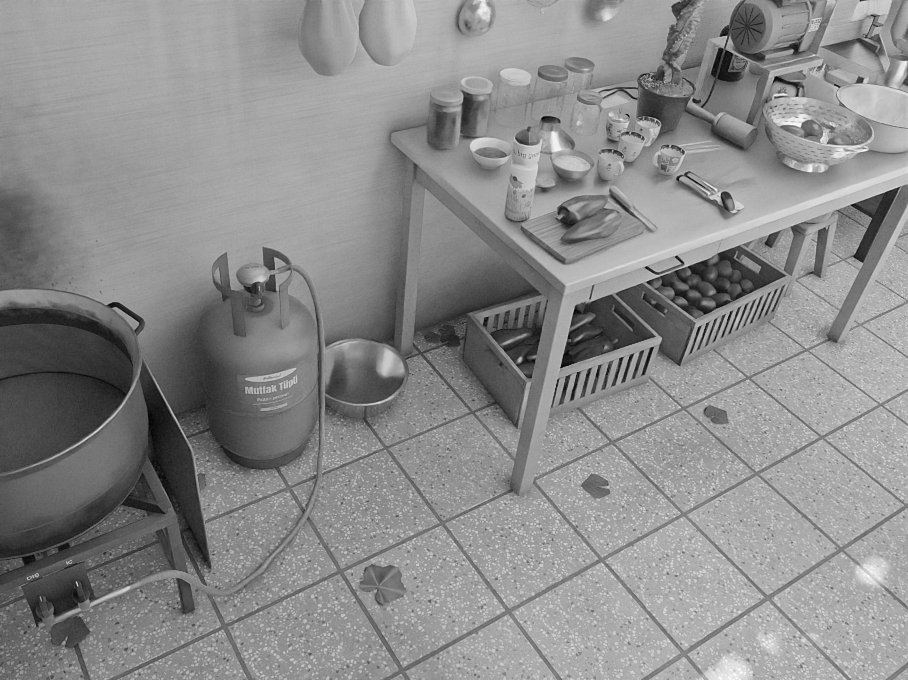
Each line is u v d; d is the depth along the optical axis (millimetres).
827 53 2416
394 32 1861
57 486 1504
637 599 2110
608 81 2608
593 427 2547
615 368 2574
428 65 2201
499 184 2089
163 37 1783
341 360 2607
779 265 3305
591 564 2176
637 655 1993
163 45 1793
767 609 2118
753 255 3001
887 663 2034
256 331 2049
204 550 2068
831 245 3187
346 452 2386
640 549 2223
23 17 1615
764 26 2274
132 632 1925
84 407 1829
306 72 2018
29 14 1617
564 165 2102
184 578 1801
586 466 2427
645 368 2695
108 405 1839
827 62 2431
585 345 2667
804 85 2492
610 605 2088
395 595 2053
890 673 2015
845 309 2888
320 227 2323
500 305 2649
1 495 1453
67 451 1458
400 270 2515
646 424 2577
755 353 2881
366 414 2467
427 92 2251
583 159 2150
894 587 2202
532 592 2096
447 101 2104
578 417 2573
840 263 3354
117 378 1864
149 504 1735
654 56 2655
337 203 2306
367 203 2365
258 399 2101
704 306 2829
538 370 2041
